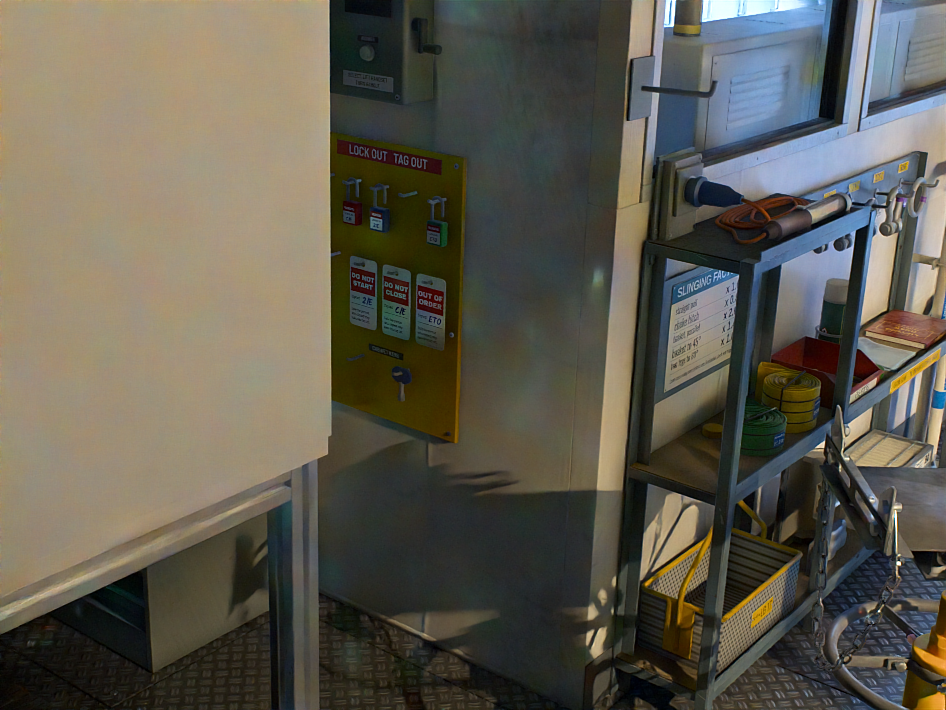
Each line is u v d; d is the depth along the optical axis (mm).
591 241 2321
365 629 2883
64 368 1431
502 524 2620
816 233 2420
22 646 2781
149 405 1537
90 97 1375
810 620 2922
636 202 2316
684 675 2598
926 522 1779
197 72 1476
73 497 1483
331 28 2450
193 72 1472
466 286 2522
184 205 1507
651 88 2214
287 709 1920
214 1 1471
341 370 2772
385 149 2540
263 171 1589
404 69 2372
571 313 2387
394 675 2726
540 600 2610
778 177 2746
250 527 2825
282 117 1592
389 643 2835
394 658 2783
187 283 1538
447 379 2595
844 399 2739
